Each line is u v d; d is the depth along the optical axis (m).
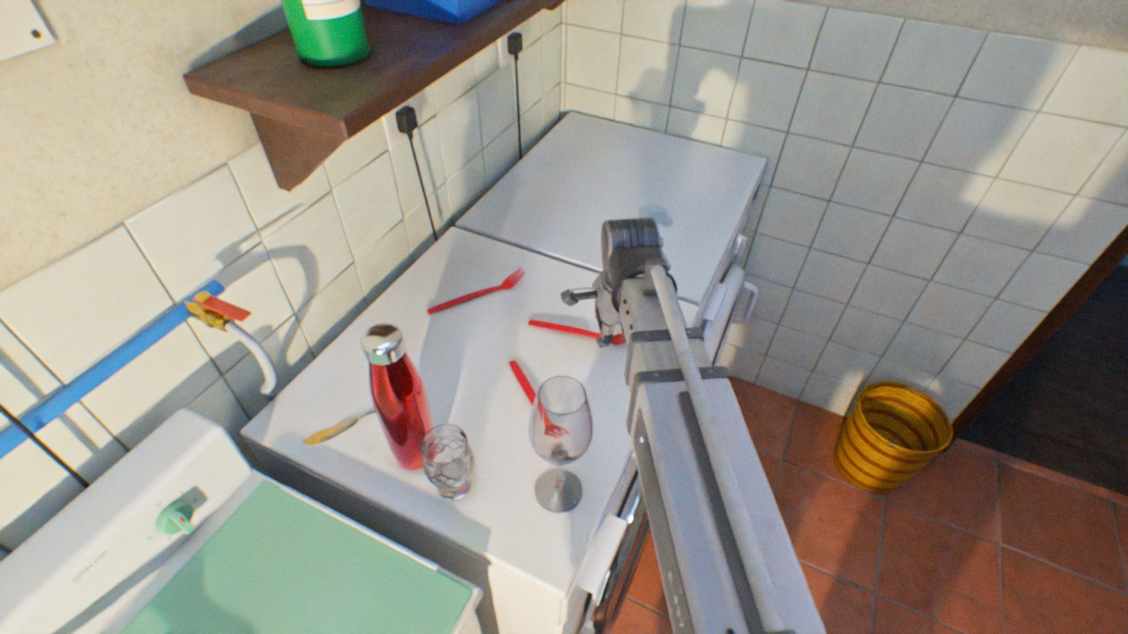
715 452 0.489
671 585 0.491
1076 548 1.684
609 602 1.020
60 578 0.637
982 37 1.170
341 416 0.930
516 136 1.505
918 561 1.649
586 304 1.116
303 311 1.008
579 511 0.825
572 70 1.596
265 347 0.956
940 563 1.647
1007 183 1.317
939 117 1.290
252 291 0.894
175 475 0.726
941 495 1.790
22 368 0.645
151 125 0.688
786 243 1.654
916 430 1.777
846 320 1.733
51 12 0.572
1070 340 2.248
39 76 0.579
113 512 0.683
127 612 0.717
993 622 1.542
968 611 1.560
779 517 0.481
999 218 1.371
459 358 1.017
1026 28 1.137
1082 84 1.151
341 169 0.980
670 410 0.553
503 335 1.057
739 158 1.496
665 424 0.542
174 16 0.672
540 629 0.888
